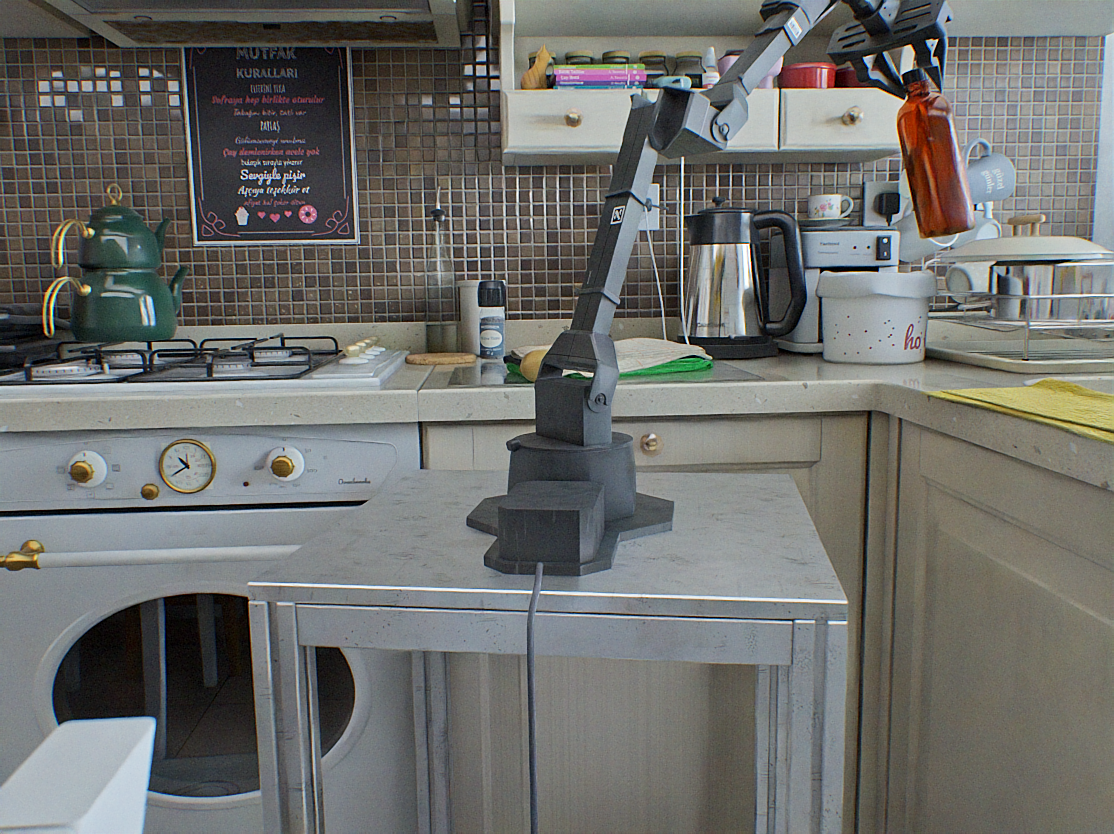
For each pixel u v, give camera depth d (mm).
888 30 1171
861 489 1335
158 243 1683
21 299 1798
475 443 1292
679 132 974
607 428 966
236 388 1294
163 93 1762
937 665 1195
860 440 1324
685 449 1311
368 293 1836
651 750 1372
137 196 1785
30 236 1783
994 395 1062
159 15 1528
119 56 1748
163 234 1695
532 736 749
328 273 1826
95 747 260
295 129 1780
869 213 1864
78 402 1227
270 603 817
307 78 1768
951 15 1142
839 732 756
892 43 1180
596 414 957
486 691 1347
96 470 1257
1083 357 1514
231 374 1388
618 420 1302
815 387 1284
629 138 1004
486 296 1629
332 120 1781
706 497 1091
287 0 1464
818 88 1681
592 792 1375
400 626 798
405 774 1353
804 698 756
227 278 1816
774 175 1852
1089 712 886
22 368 1509
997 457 1037
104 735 267
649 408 1274
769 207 1860
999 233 1769
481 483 1184
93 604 1291
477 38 1782
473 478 1214
